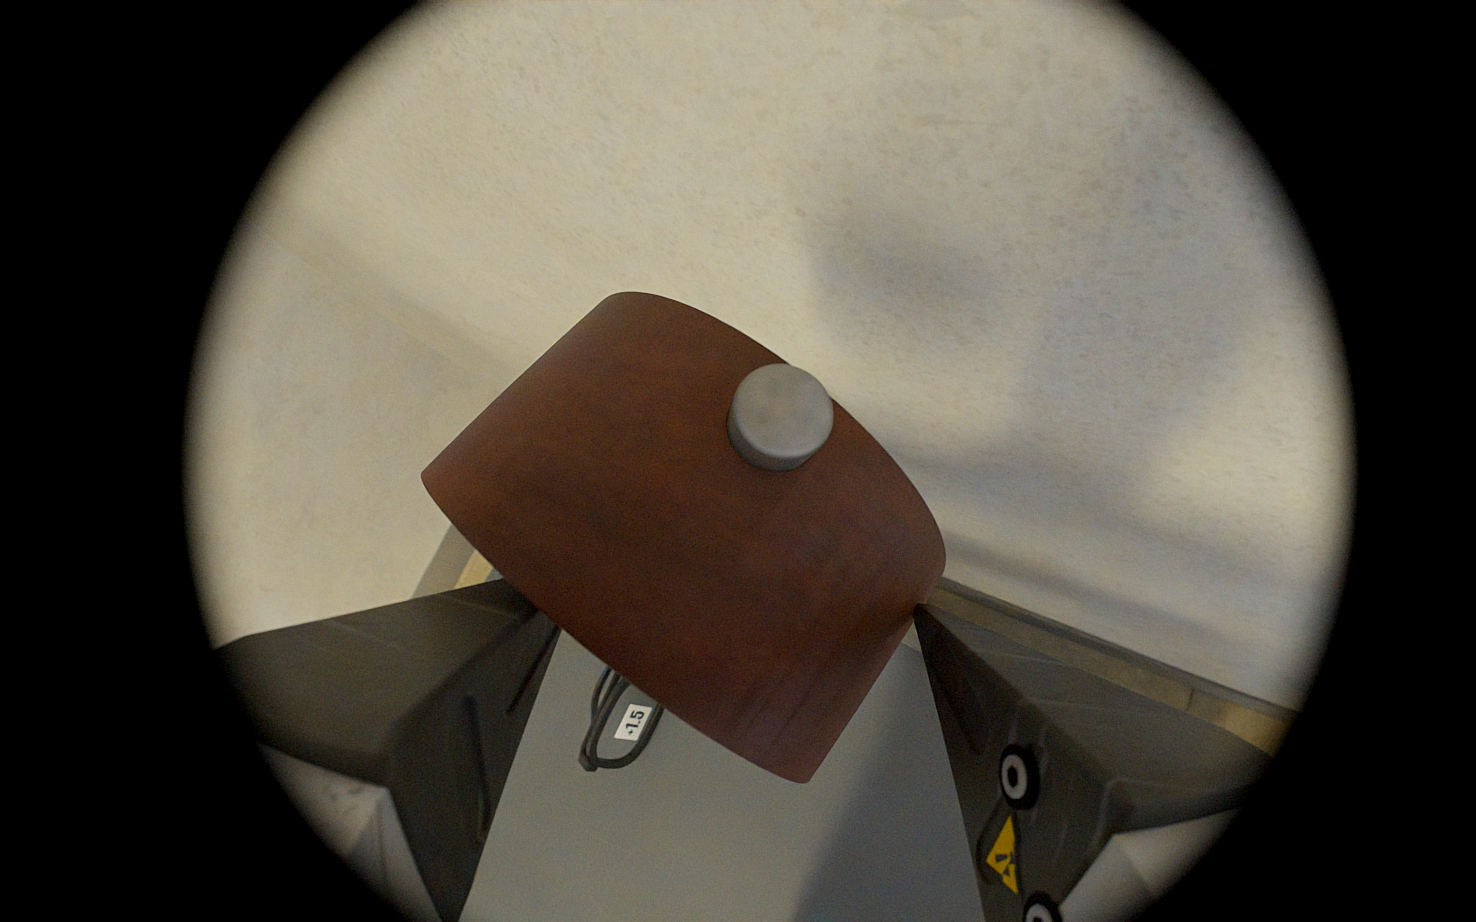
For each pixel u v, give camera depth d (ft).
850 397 1.310
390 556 4.551
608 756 0.953
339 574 4.170
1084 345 0.735
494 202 1.165
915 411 1.214
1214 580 1.274
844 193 0.684
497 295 1.896
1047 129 0.468
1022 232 0.604
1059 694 0.212
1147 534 1.226
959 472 1.447
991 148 0.519
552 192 1.013
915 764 0.774
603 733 0.975
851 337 1.034
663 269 1.125
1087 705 0.202
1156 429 0.828
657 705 0.944
